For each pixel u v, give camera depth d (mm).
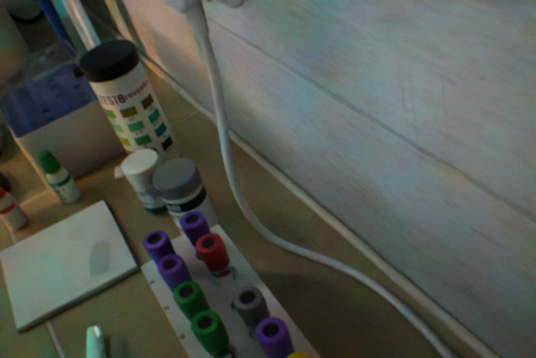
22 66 793
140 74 509
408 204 354
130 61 495
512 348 340
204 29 358
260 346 344
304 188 503
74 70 503
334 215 475
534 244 268
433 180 314
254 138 548
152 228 518
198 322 328
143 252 499
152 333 435
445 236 336
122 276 480
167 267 364
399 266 417
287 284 438
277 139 494
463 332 373
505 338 341
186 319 371
